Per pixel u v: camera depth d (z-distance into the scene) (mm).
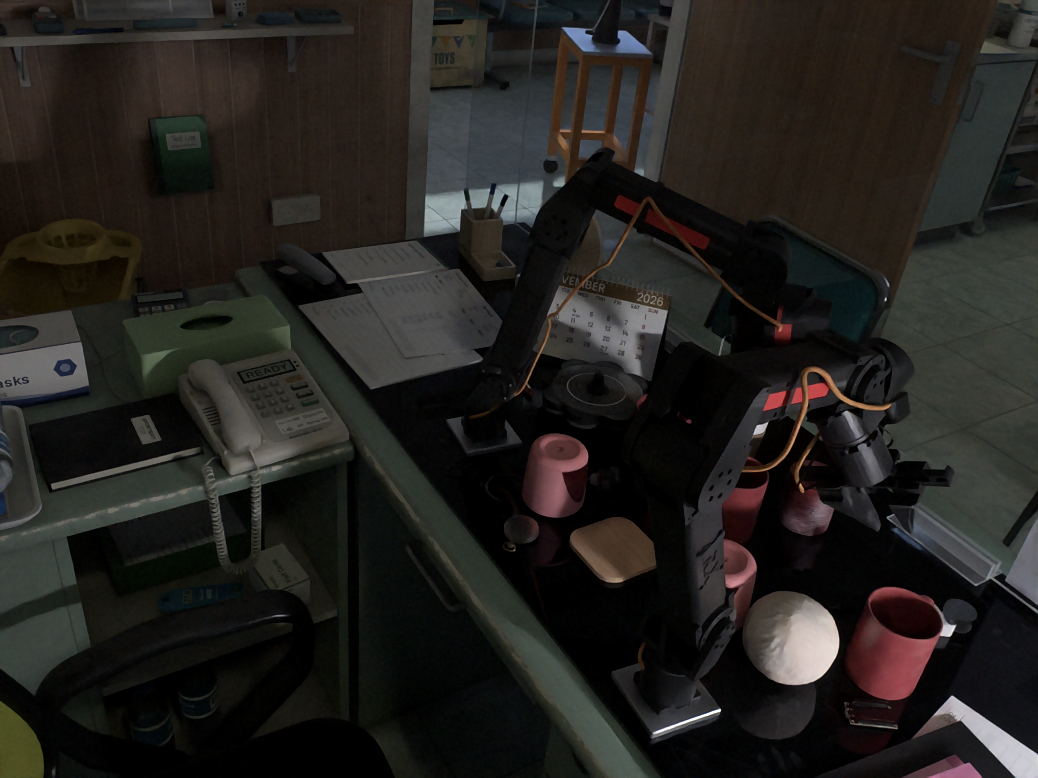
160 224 2843
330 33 2619
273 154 2914
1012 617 1189
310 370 1536
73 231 2543
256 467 1322
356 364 1539
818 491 1069
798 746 995
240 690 1785
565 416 1475
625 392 1469
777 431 1495
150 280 2917
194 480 1295
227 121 2788
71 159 2618
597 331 1568
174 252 2910
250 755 1276
